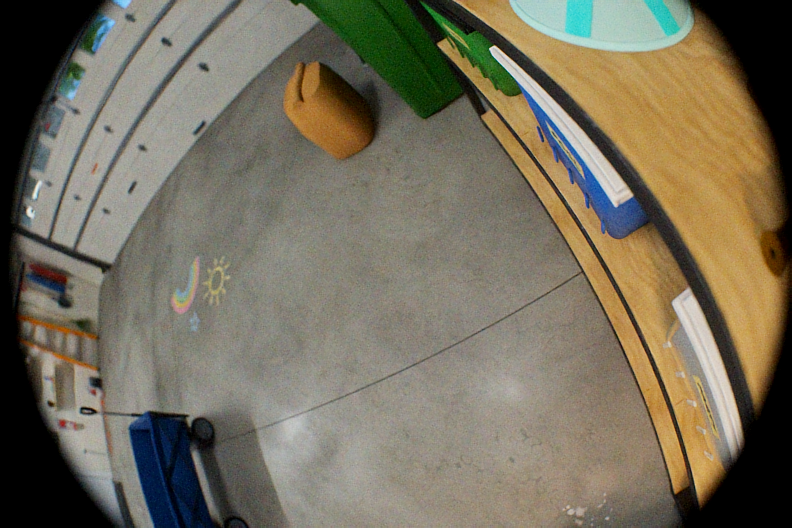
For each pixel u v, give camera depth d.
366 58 1.340
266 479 1.623
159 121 2.976
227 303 2.180
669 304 0.574
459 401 1.291
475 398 1.265
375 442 1.401
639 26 0.277
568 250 1.253
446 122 1.713
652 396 0.860
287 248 2.012
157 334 2.686
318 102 1.592
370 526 1.270
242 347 1.986
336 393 1.570
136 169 3.287
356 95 1.863
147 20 2.000
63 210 3.031
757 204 0.193
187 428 1.737
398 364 1.465
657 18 0.260
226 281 2.253
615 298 1.028
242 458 1.753
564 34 0.342
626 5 0.271
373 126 1.961
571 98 0.342
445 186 1.606
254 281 2.088
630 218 0.546
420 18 1.016
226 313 2.158
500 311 1.322
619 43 0.301
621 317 0.999
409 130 1.817
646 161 0.270
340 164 1.997
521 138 0.860
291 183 2.177
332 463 1.466
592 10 0.300
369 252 1.708
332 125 1.721
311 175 2.099
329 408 1.564
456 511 1.135
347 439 1.469
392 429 1.385
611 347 1.070
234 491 1.717
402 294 1.555
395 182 1.756
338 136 1.795
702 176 0.234
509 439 1.149
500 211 1.440
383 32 1.241
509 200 1.433
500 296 1.340
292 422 1.645
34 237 2.965
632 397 0.971
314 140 1.813
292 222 2.056
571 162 0.640
